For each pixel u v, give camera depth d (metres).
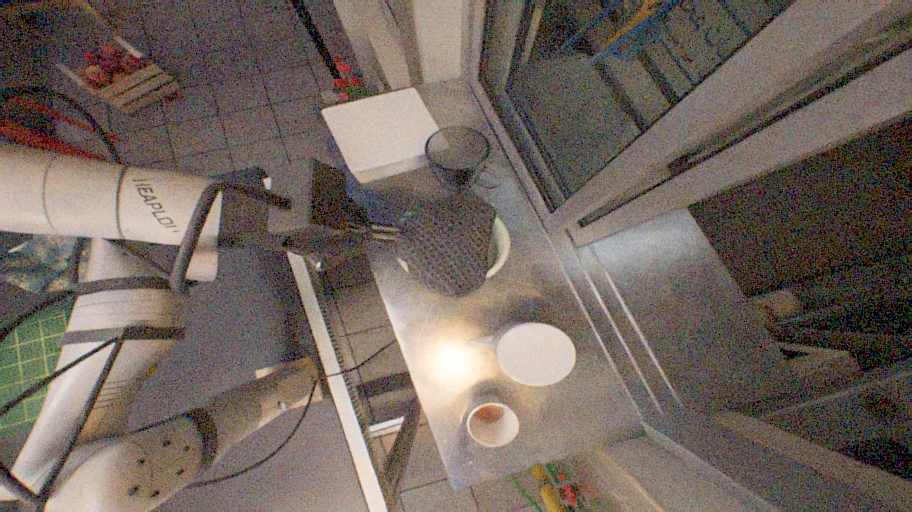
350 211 0.321
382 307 1.364
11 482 0.203
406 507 1.176
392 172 0.455
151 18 1.758
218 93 1.636
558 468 0.979
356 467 0.529
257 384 0.445
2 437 0.533
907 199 1.519
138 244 0.374
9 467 0.522
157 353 0.321
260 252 0.620
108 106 1.612
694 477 0.294
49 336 0.573
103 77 1.421
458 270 0.343
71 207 0.163
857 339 0.682
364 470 0.528
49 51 1.693
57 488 0.229
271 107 1.620
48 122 1.582
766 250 1.446
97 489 0.228
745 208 1.499
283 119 1.600
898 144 1.598
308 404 0.498
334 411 0.548
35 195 0.153
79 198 0.163
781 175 1.547
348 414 0.550
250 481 0.520
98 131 0.289
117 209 0.175
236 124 1.590
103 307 0.297
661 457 0.333
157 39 1.721
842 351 0.652
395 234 0.329
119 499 0.234
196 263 0.185
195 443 0.305
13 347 0.568
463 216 0.360
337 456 0.531
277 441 0.536
